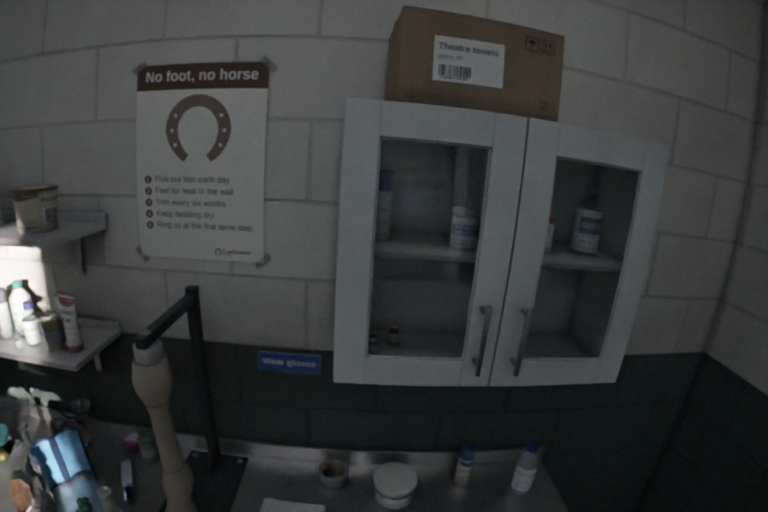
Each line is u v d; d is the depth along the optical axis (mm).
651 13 952
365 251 808
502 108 772
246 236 1082
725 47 982
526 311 826
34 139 952
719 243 1178
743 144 1079
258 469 1227
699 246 1176
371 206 783
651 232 831
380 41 959
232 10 908
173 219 1055
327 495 1156
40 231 868
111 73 924
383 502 1123
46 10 842
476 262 831
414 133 747
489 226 807
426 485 1233
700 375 1307
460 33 718
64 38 876
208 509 1018
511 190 788
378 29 950
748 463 998
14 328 1019
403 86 737
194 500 1040
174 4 887
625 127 1052
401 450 1320
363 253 809
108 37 893
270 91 980
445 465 1333
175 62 935
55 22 857
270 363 1195
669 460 1396
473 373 903
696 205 1133
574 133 760
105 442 1197
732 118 1052
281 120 1004
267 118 1000
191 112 975
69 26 867
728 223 1159
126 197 1029
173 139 992
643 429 1390
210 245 1083
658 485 1428
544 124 753
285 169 1041
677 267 1192
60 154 974
